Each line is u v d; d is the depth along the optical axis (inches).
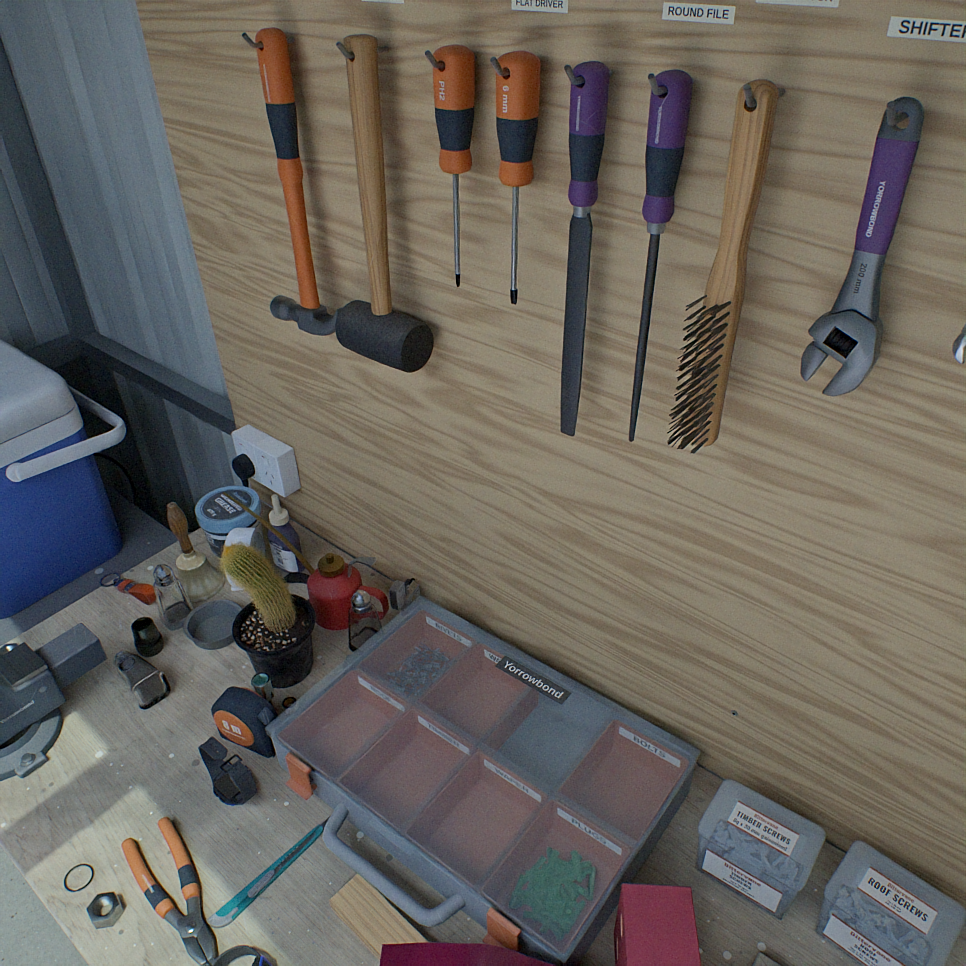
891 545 26.17
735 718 35.00
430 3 27.79
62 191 59.28
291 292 41.62
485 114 28.53
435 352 36.46
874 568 26.99
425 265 34.20
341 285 38.62
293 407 47.05
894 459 24.72
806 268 23.71
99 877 34.51
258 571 39.16
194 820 36.61
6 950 65.68
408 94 30.37
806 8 20.47
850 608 28.38
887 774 30.86
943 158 20.08
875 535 26.38
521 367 33.37
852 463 25.71
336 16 30.83
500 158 29.02
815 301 24.00
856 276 21.55
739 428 27.88
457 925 32.53
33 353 63.35
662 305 27.55
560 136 26.99
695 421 25.04
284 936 32.35
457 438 38.39
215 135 39.48
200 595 48.07
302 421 47.13
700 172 24.42
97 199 55.35
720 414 25.90
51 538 50.67
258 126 37.01
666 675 36.65
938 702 27.81
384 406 41.04
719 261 23.18
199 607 46.41
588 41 24.74
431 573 45.79
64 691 42.86
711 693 35.25
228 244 43.35
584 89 23.81
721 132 23.43
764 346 25.79
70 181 56.75
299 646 41.03
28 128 56.74
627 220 26.86
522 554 39.39
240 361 48.57
